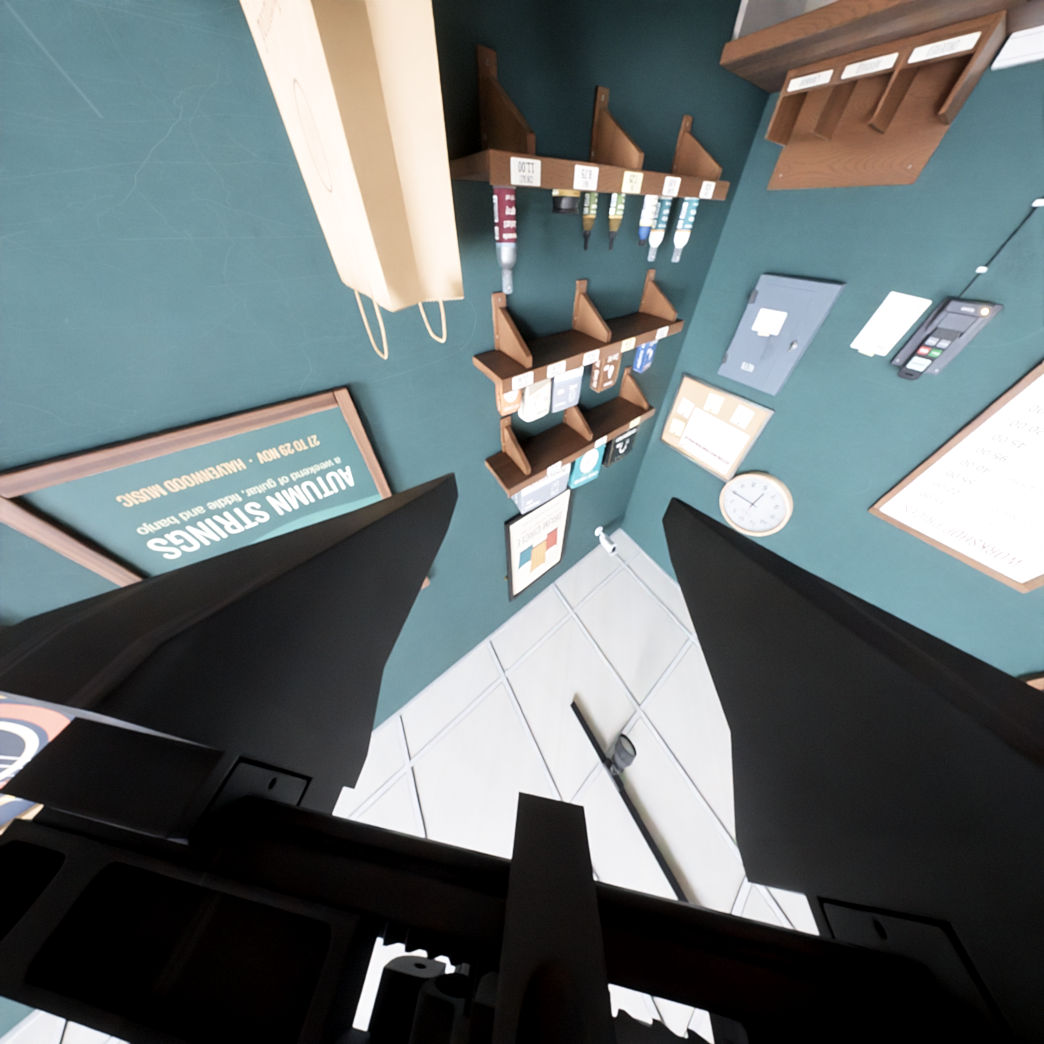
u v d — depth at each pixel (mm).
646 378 1327
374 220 260
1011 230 658
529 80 505
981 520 820
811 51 659
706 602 71
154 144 323
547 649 1671
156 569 517
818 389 1028
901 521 954
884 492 973
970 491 819
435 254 317
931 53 585
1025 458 732
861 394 943
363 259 307
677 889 1070
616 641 1707
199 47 312
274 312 452
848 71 672
